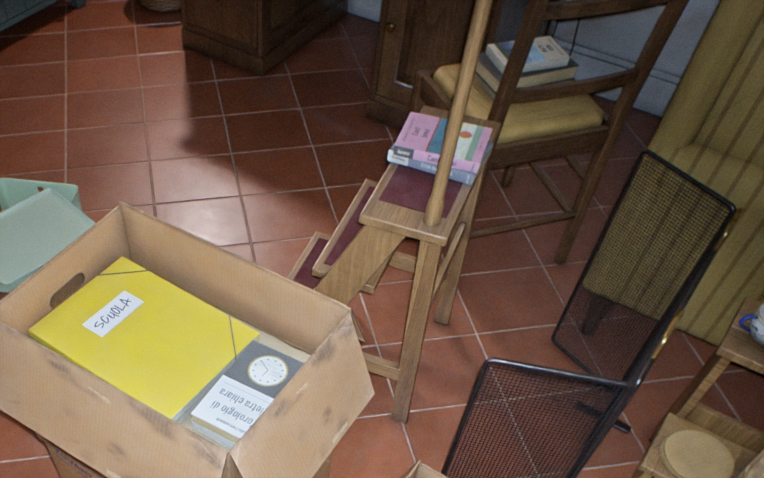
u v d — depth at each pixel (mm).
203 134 2630
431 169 1493
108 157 2556
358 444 1856
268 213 2376
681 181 1571
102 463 1152
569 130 1870
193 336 1242
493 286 2175
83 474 1463
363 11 3088
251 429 1024
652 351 1325
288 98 2757
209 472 1027
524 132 1839
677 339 2049
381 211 1434
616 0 1534
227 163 2531
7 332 1135
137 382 1185
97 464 1161
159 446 1061
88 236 1272
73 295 1300
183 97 2768
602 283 1866
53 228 2076
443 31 2297
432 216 1388
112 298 1295
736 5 1317
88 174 2502
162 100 2758
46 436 1203
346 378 1179
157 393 1172
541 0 1491
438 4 2250
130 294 1300
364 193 1787
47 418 1179
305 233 2319
